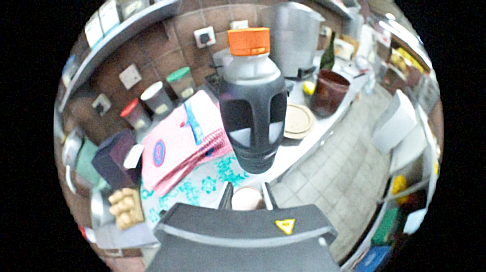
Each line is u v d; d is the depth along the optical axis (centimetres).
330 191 86.6
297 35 35.2
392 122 67.3
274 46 44.2
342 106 39.9
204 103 32.1
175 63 43.2
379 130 92.0
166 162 25.1
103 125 30.1
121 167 18.6
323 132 33.6
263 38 8.0
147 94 35.3
